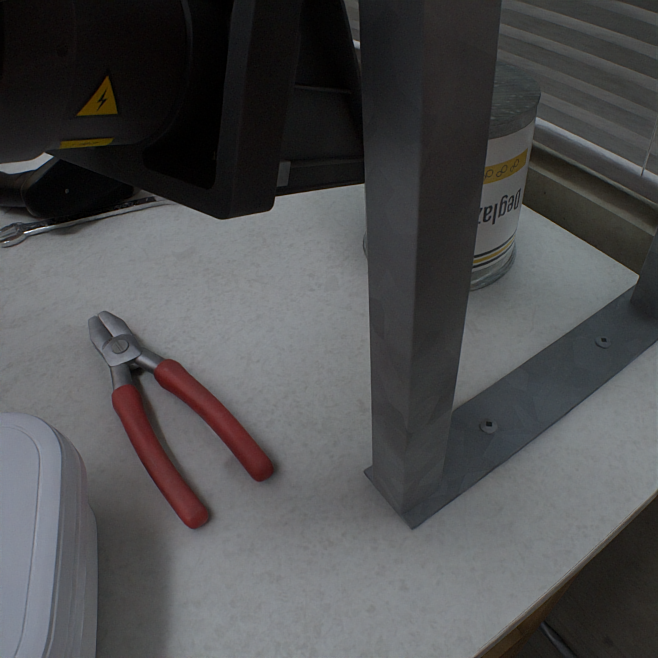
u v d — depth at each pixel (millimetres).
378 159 154
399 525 274
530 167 453
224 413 314
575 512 270
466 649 231
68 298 414
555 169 449
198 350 367
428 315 182
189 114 157
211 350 366
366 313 378
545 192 452
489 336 355
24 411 342
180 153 176
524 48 431
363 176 240
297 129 192
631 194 419
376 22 127
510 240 379
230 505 289
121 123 146
